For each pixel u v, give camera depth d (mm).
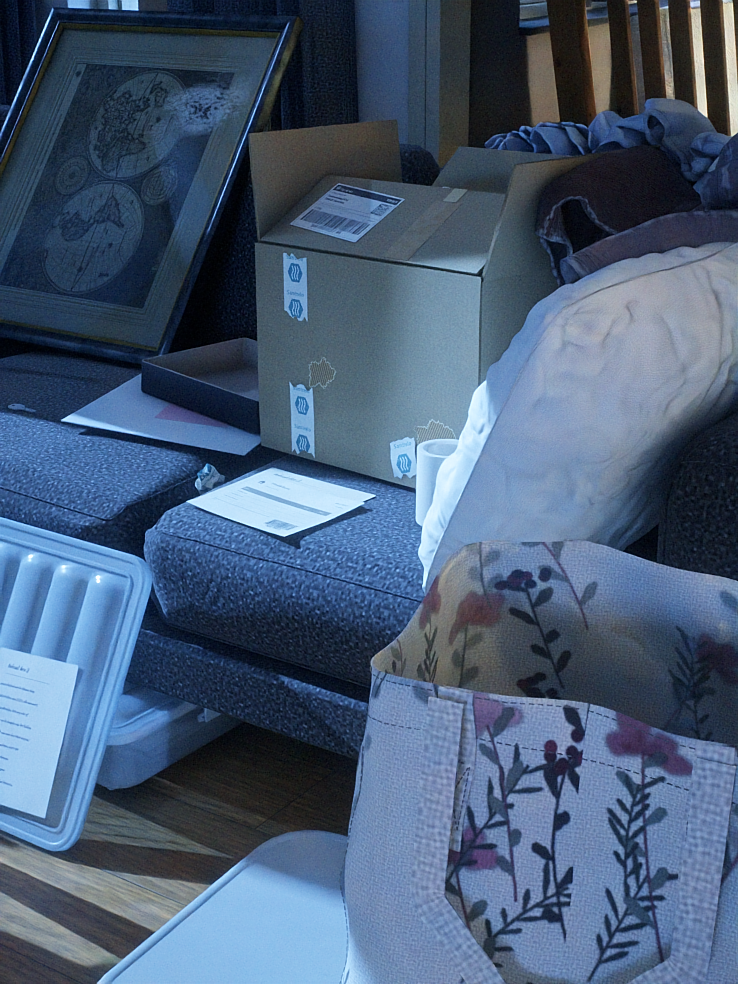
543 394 1672
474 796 1114
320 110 4000
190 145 3005
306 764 2430
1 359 2985
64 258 3060
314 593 2086
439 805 1099
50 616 2273
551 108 4514
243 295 2996
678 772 1036
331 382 2344
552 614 1323
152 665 2298
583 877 1099
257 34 3006
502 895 1118
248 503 2274
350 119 4057
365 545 2118
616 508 1839
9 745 2264
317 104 3992
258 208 2384
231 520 2226
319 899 1549
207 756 2453
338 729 2131
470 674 1357
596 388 1685
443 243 2194
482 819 1115
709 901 1023
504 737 1095
